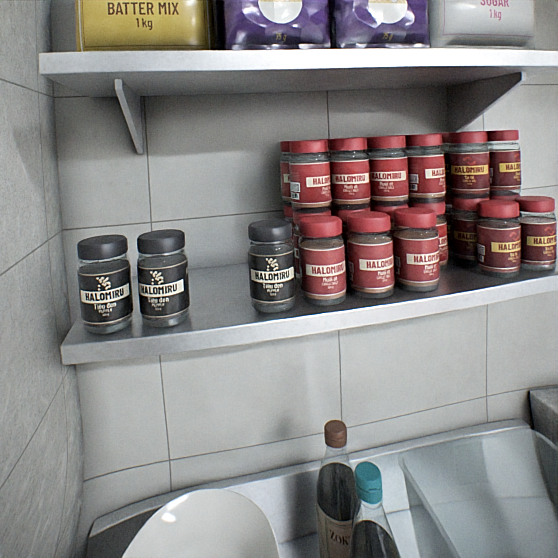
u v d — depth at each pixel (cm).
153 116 63.7
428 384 73.7
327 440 57.5
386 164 56.3
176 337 43.2
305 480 67.3
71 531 59.7
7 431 39.5
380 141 56.7
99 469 62.7
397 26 49.4
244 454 67.2
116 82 45.9
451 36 52.3
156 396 64.3
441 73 55.2
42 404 47.3
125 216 63.1
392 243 50.7
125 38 49.3
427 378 73.6
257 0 46.0
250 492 65.4
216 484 65.4
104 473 62.9
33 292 47.8
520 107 76.6
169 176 64.3
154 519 57.4
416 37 50.5
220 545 58.2
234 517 58.6
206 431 65.9
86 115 61.8
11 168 44.2
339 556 55.5
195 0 50.5
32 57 52.2
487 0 51.9
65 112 61.2
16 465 41.9
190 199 65.0
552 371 79.1
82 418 62.1
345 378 70.5
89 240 45.6
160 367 64.4
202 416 65.8
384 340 71.8
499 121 75.7
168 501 63.2
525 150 76.9
